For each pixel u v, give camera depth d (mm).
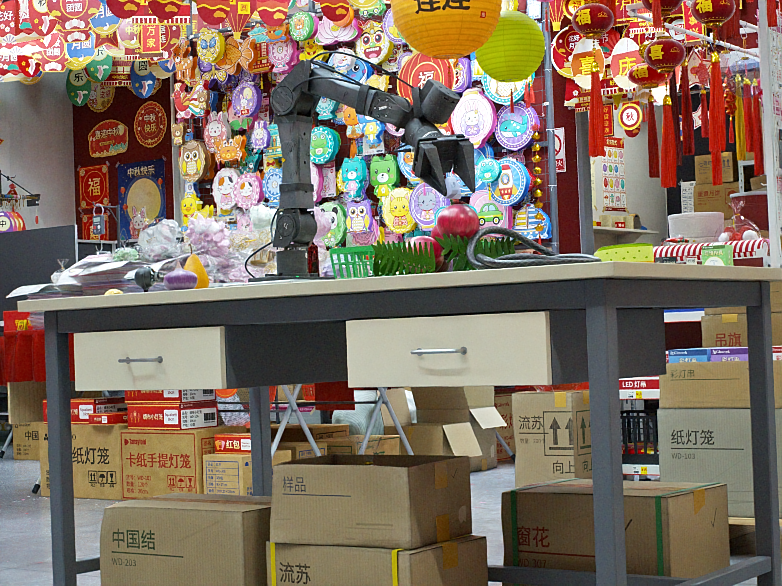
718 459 4170
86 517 5788
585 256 2761
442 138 2899
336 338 3355
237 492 6006
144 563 3275
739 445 4134
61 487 3358
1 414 10292
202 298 3043
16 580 4249
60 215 12176
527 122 8101
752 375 3109
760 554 3098
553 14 8663
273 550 3081
